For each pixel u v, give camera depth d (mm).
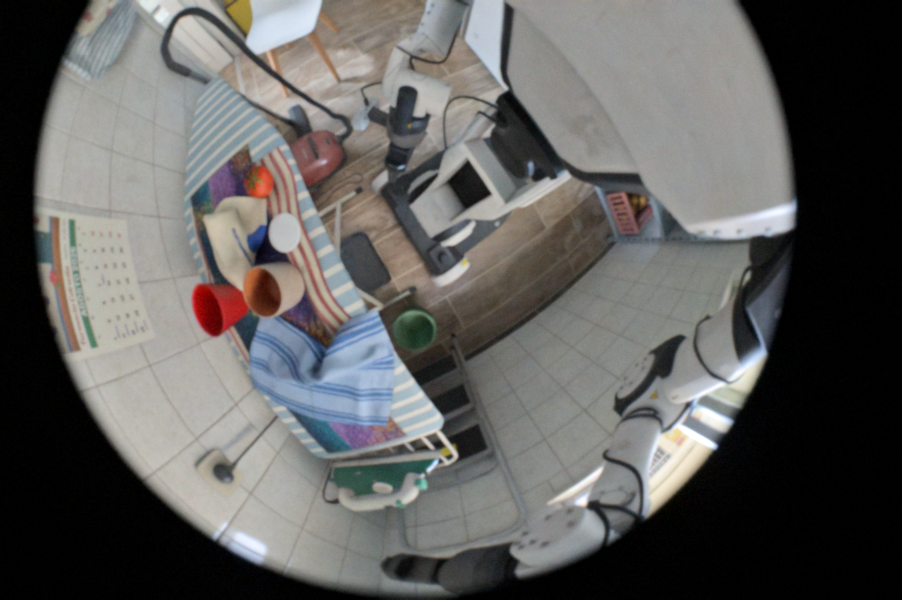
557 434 399
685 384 75
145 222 282
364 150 1282
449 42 348
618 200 1030
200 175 393
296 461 293
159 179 359
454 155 431
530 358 840
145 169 311
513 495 248
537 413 533
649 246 855
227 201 383
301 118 1276
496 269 1213
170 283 302
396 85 379
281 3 914
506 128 331
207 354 306
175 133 457
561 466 278
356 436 333
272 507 125
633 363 428
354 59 1351
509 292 1199
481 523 197
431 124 1298
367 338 355
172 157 428
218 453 150
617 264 981
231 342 354
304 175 1072
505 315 1185
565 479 227
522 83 170
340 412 338
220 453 154
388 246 1228
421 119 442
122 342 113
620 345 542
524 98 182
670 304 472
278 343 354
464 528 194
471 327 1180
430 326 1089
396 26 1383
